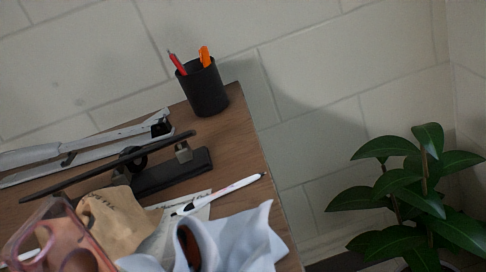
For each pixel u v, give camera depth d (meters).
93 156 0.784
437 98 1.011
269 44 0.881
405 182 0.721
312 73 0.929
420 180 0.791
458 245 0.706
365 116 1.005
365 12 0.879
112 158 0.770
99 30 0.815
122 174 0.624
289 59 0.904
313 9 0.859
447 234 0.731
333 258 1.225
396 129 1.038
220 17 0.838
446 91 1.005
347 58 0.924
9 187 0.813
